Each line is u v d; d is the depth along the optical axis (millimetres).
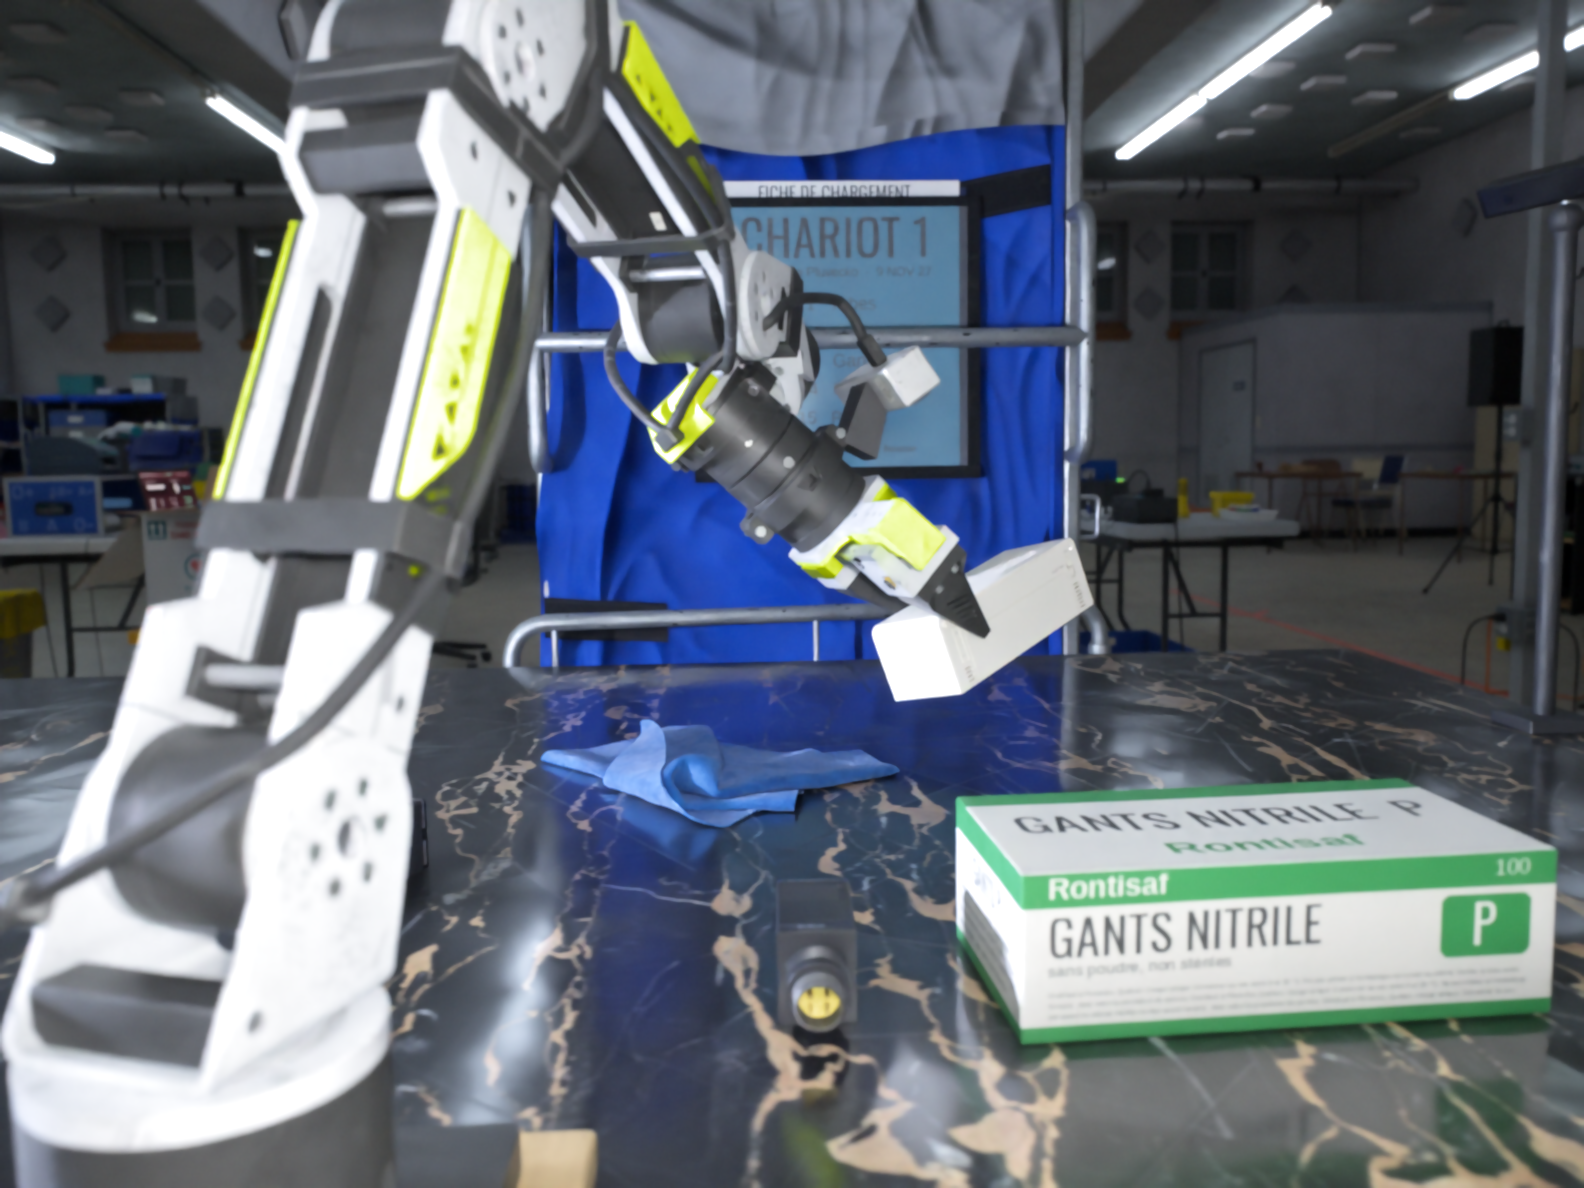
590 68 469
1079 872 548
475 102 416
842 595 1775
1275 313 13093
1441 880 564
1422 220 14395
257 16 7842
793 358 734
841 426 747
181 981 337
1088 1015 555
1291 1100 504
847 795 956
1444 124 13195
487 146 429
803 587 1769
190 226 14991
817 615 1703
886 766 1006
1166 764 1032
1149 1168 459
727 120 1690
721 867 796
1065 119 1729
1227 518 4528
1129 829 610
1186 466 15700
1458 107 12523
